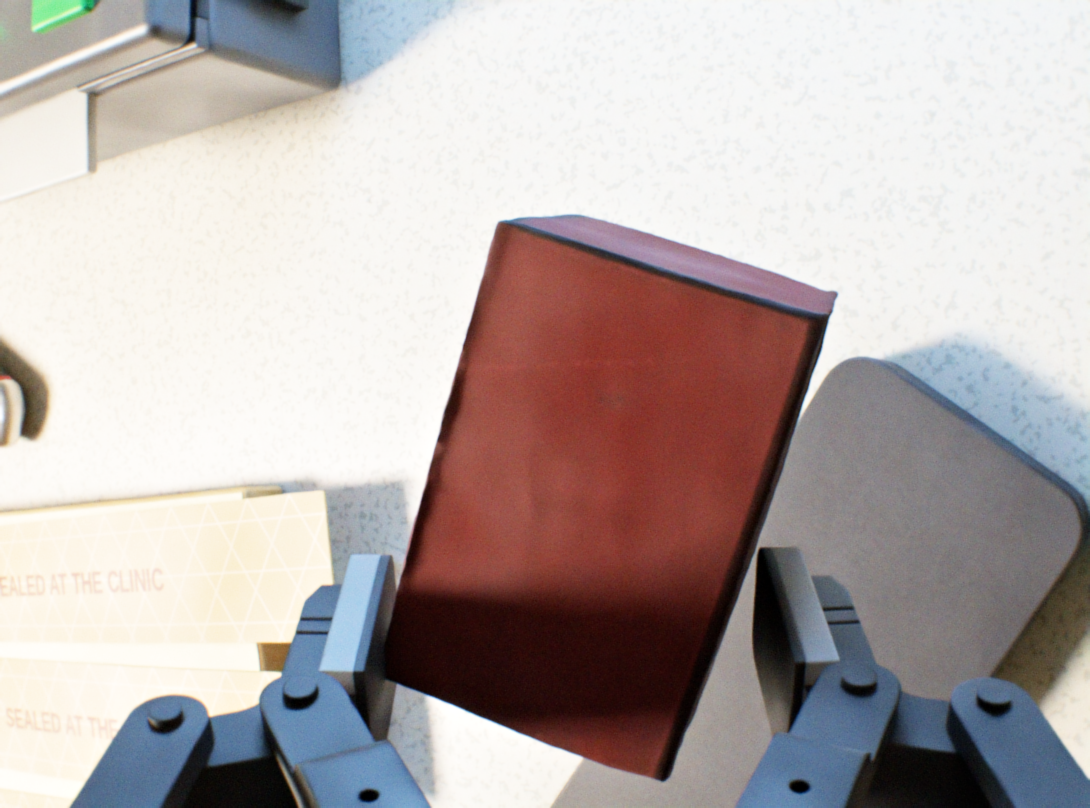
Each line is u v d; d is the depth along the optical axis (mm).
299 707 165
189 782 155
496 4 395
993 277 318
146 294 471
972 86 321
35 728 475
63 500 495
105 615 452
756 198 351
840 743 155
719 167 357
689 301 177
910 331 329
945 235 325
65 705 464
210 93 402
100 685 453
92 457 486
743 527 179
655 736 187
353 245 421
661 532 182
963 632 300
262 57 380
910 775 163
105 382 483
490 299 184
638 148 370
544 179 385
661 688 186
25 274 511
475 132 398
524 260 182
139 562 442
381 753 148
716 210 357
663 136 366
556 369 183
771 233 349
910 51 329
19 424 498
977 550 299
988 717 158
